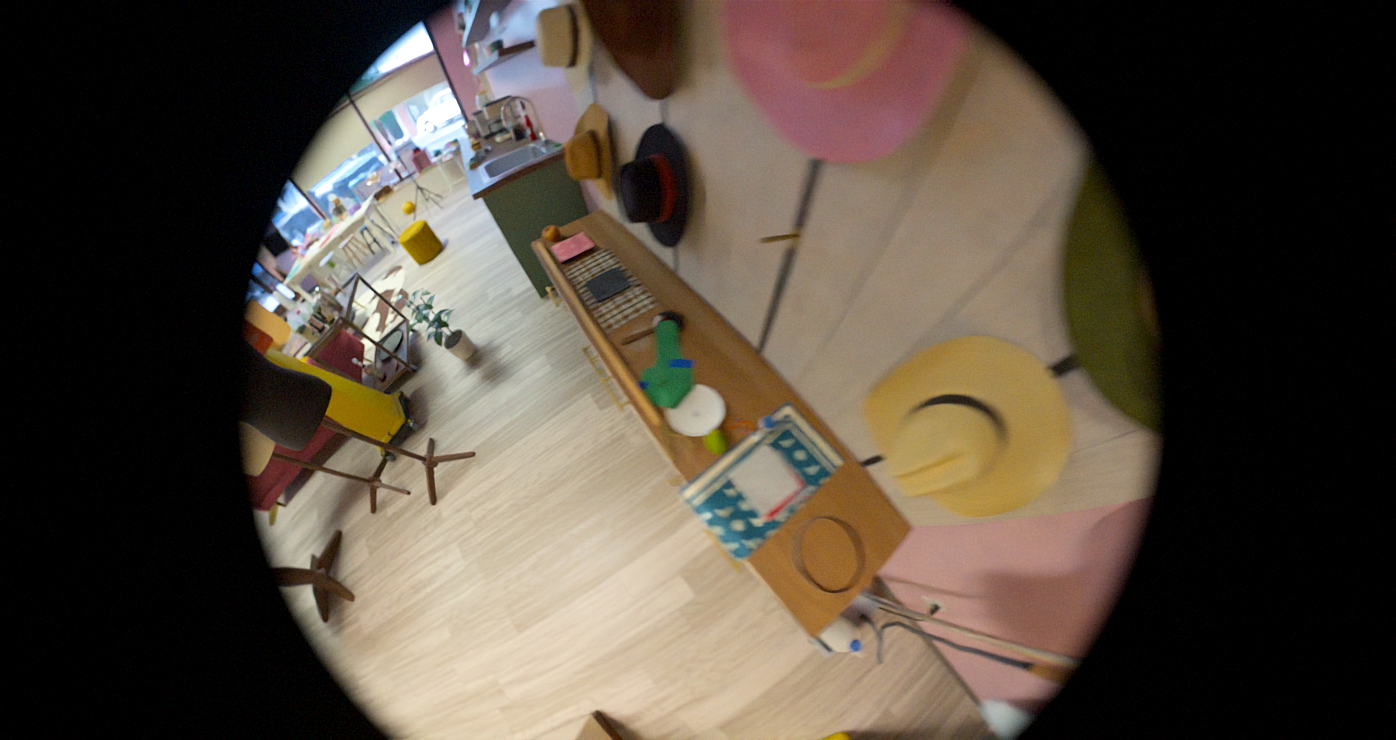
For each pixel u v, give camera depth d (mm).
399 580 1021
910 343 423
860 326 503
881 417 529
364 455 1335
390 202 2719
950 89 154
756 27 161
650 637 1043
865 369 553
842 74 192
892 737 729
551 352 1688
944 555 611
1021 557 368
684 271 1001
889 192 303
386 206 2709
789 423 804
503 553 1172
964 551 531
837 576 623
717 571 1183
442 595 1030
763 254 614
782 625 1064
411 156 2527
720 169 537
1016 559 382
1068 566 261
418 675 787
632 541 1237
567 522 1263
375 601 929
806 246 498
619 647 1014
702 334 939
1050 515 290
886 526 672
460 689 806
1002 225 205
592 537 1238
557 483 1345
